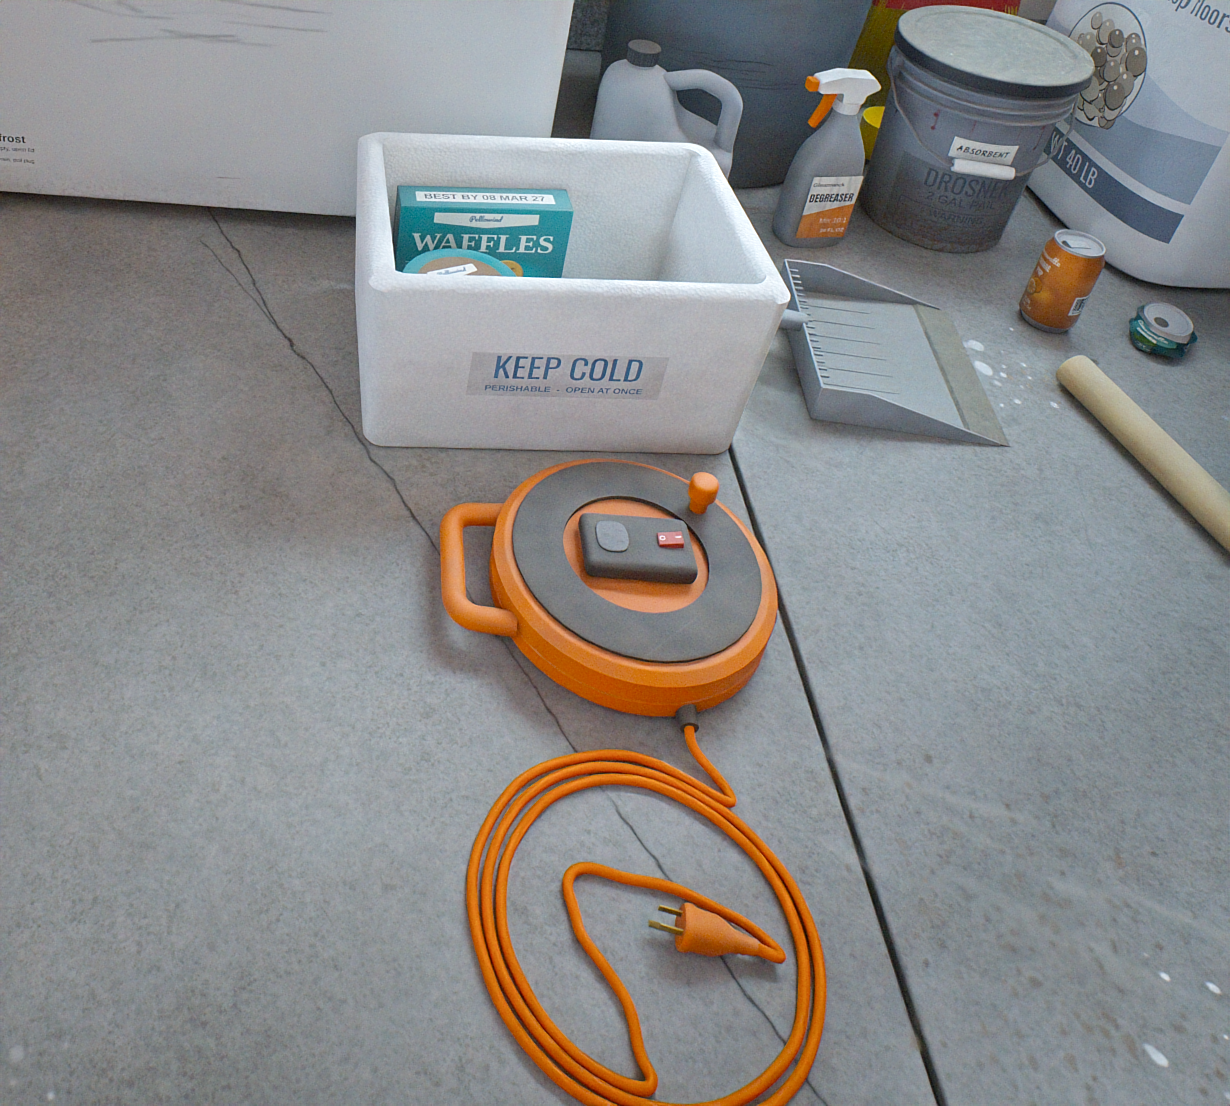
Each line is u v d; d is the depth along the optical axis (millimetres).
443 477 1235
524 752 980
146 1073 775
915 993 841
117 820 914
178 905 864
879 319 1497
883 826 943
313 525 1172
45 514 1165
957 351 1453
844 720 1020
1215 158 1483
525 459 1263
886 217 1670
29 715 984
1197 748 1015
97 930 847
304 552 1143
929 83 1556
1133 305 1558
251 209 1640
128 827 910
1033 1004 838
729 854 917
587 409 1238
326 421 1296
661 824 934
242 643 1054
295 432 1279
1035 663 1080
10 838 899
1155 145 1534
